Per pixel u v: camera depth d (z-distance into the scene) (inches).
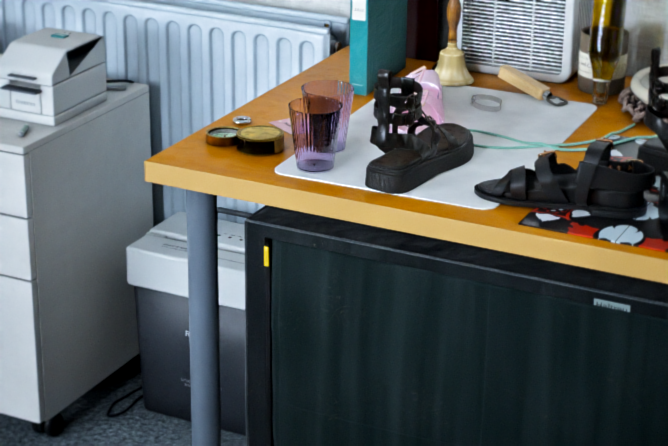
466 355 103.52
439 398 105.13
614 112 115.39
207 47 132.52
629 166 99.01
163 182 105.58
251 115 114.05
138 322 132.98
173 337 131.86
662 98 102.47
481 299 101.81
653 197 100.48
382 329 105.29
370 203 99.44
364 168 104.62
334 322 106.76
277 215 108.33
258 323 109.96
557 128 111.96
